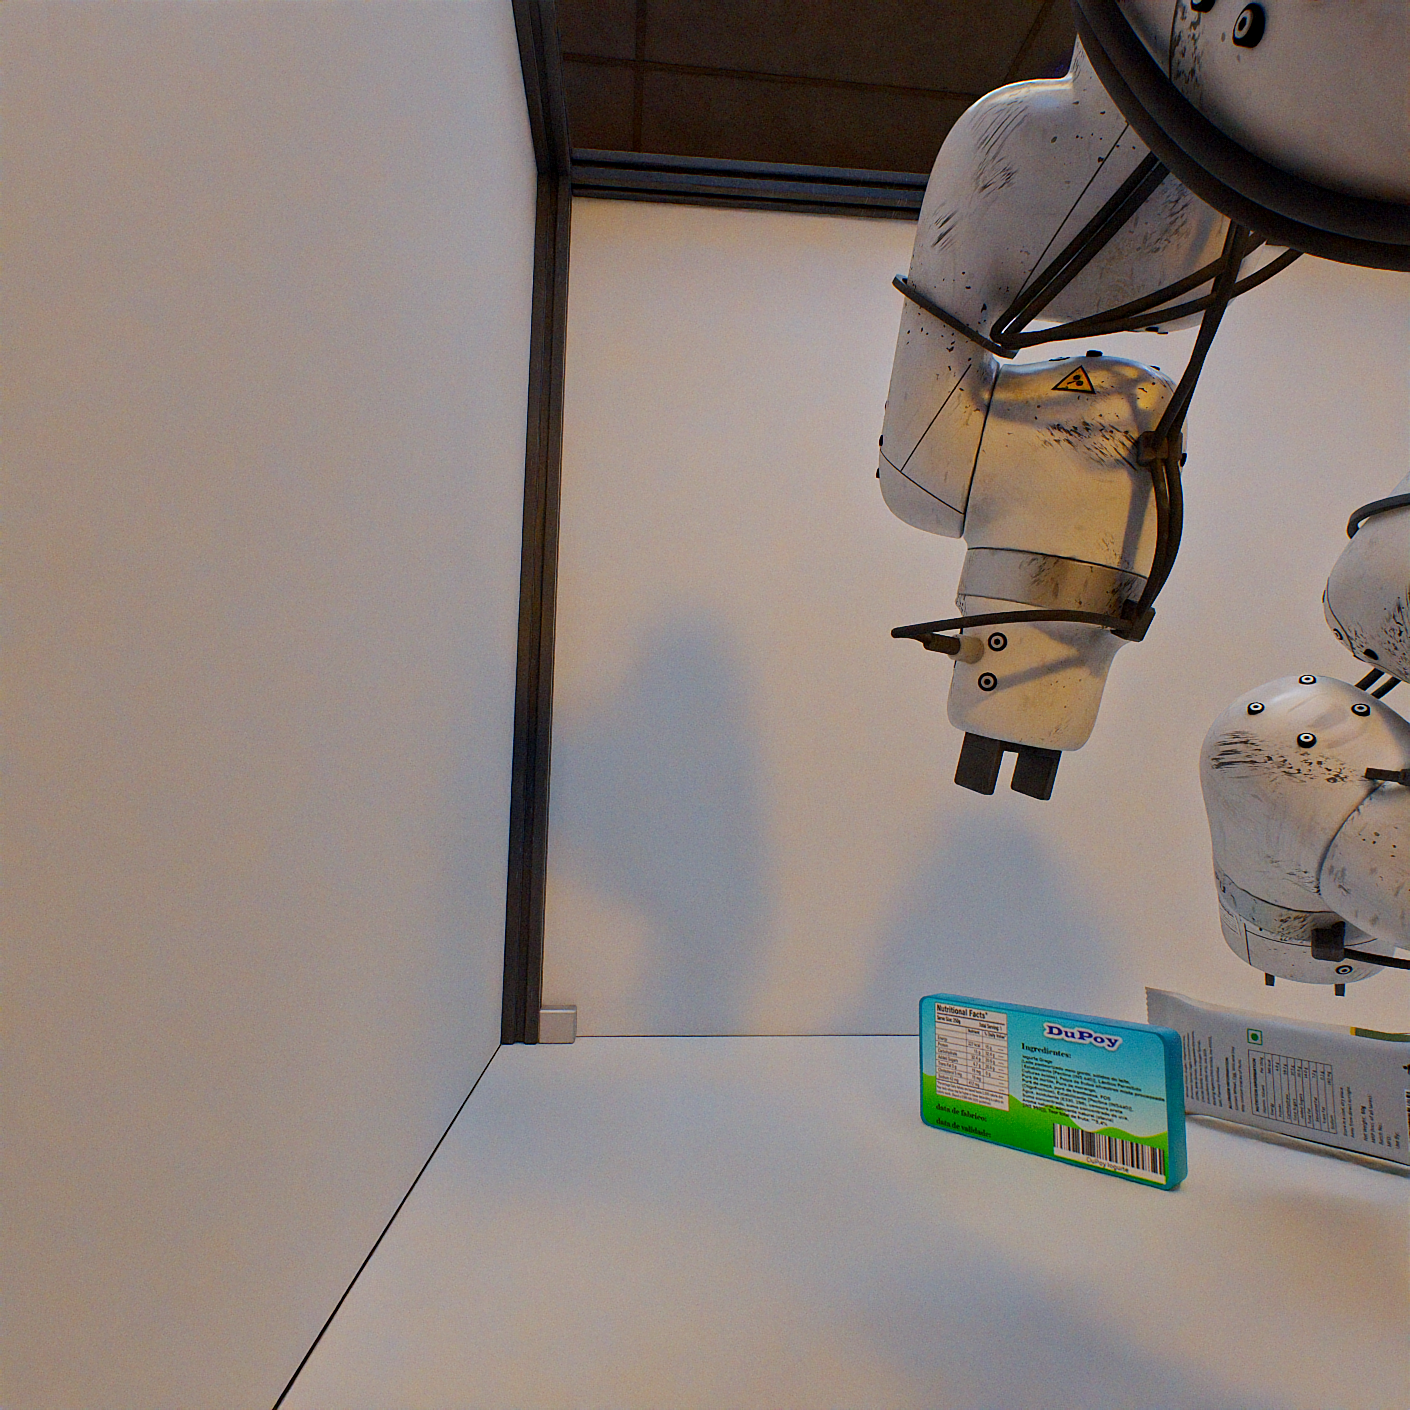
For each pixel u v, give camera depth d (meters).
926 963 0.838
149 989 0.208
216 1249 0.246
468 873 0.603
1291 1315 0.355
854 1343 0.331
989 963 0.843
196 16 0.218
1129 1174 0.490
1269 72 0.117
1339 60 0.109
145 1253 0.209
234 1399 0.260
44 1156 0.172
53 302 0.169
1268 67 0.117
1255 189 0.123
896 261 0.922
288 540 0.283
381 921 0.398
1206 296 0.317
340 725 0.337
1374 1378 0.314
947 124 3.331
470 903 0.614
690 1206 0.448
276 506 0.273
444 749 0.519
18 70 0.158
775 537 0.876
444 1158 0.508
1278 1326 0.347
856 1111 0.603
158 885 0.211
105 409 0.186
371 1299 0.357
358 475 0.351
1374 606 0.378
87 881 0.184
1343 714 0.381
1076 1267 0.391
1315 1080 0.533
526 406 0.834
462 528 0.554
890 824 0.851
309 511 0.300
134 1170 0.204
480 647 0.627
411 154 0.415
